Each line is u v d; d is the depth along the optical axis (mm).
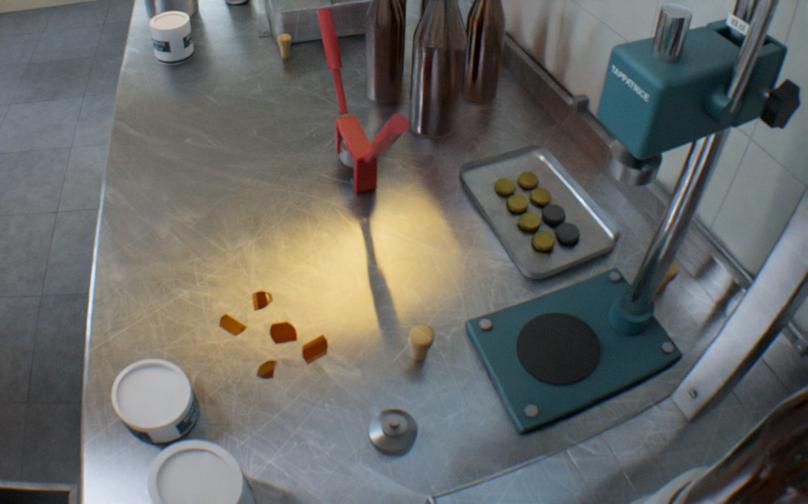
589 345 497
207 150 849
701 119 348
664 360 465
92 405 451
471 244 668
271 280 624
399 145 857
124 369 457
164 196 753
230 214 725
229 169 810
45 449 1031
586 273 606
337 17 1156
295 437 440
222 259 653
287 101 971
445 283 614
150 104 960
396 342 543
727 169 546
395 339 546
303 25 1145
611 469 300
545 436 422
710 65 336
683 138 350
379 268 640
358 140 771
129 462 399
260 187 775
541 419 430
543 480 304
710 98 335
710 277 542
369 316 576
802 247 244
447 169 803
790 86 329
